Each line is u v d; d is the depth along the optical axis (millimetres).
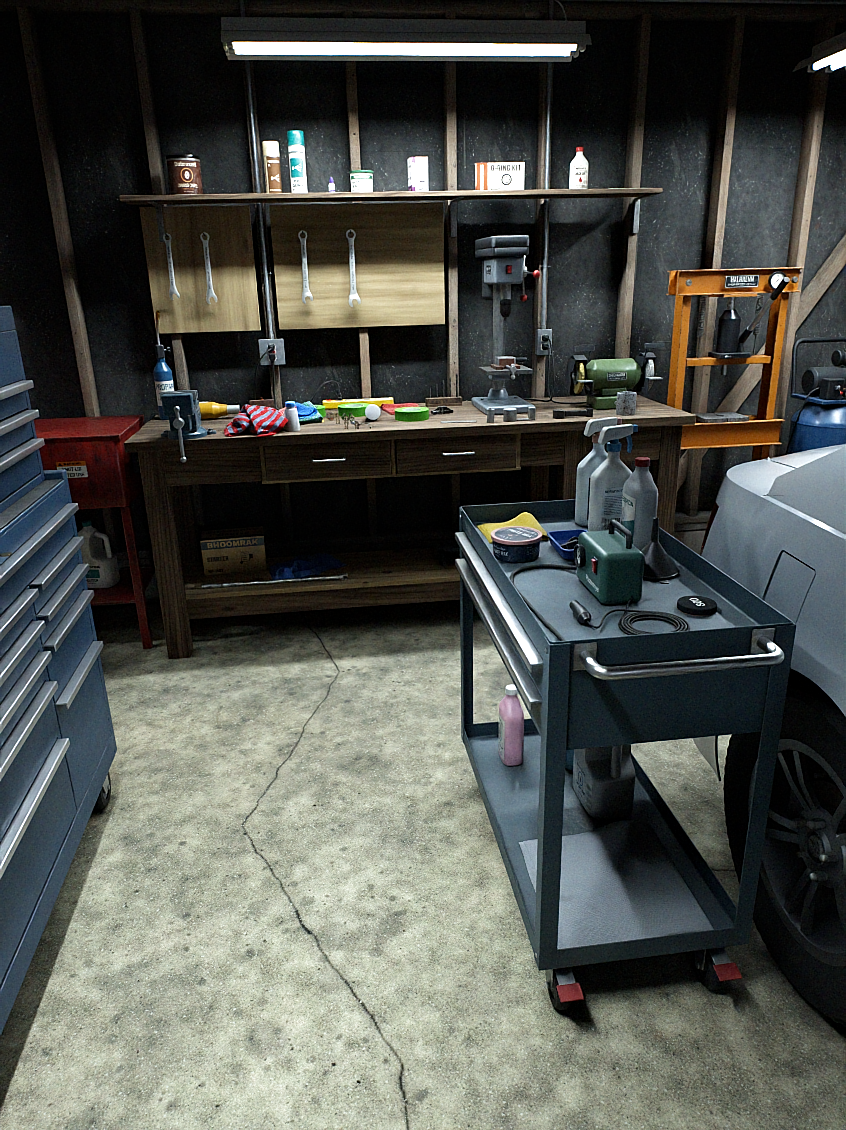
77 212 3350
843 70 3551
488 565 1843
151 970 1811
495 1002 1709
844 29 3494
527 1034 1635
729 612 1585
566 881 1839
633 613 1571
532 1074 1553
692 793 2374
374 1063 1583
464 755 2591
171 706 2937
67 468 3100
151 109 3184
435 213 3433
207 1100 1520
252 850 2184
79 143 3267
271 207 3343
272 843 2209
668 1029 1638
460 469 3174
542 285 3595
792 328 3831
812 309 3901
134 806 2381
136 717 2869
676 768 2494
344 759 2586
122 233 3399
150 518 3095
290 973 1794
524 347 3784
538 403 3595
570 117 3471
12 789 1605
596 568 1627
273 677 3132
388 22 2680
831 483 1628
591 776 2024
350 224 3404
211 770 2546
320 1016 1687
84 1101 1524
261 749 2653
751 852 1578
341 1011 1697
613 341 3828
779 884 1793
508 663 1599
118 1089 1545
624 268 3656
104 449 3095
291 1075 1564
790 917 1731
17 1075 1578
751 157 3624
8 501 1802
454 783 2449
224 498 3841
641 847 1896
